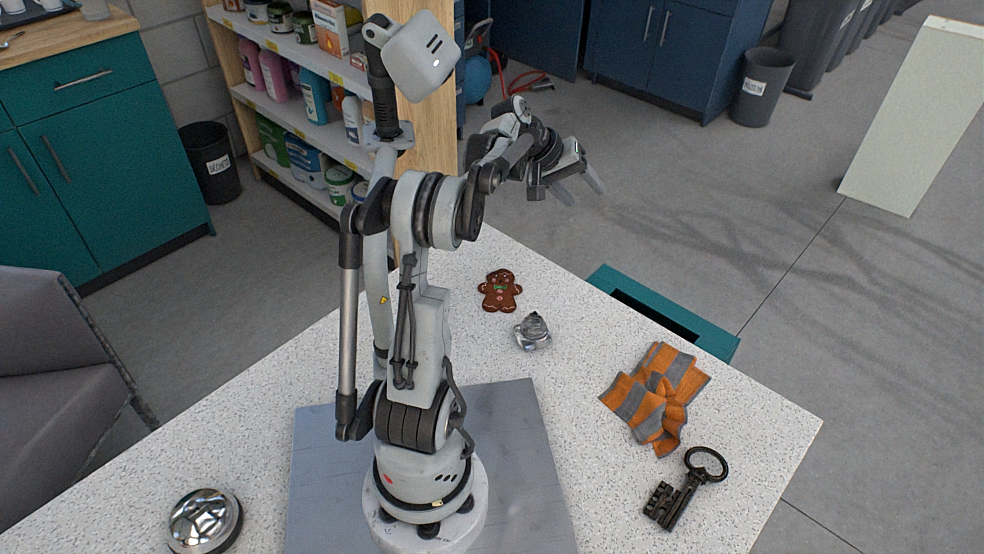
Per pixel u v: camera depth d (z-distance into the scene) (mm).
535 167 777
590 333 938
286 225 2555
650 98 3335
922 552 1605
